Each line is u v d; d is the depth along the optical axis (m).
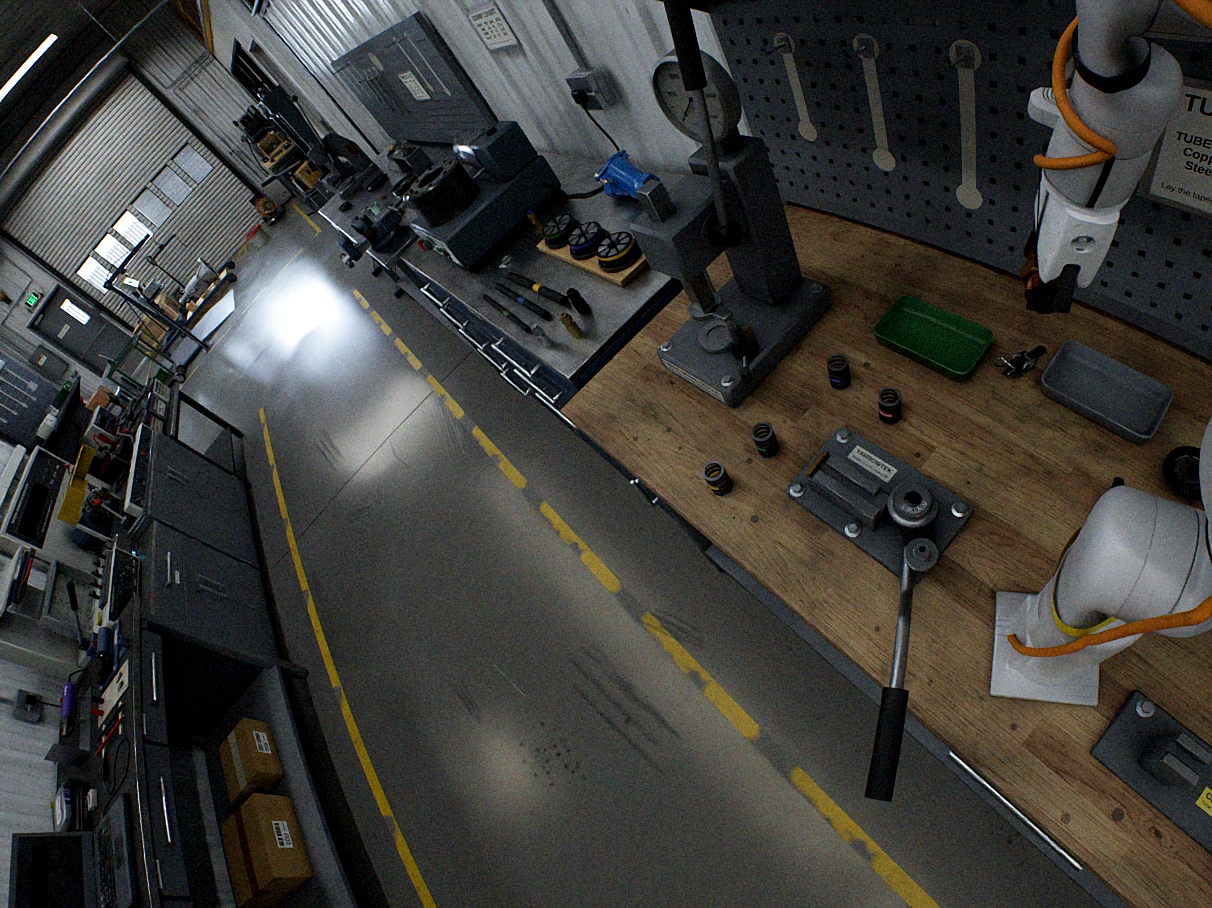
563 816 1.535
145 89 6.408
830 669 1.419
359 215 2.449
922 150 0.694
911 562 0.600
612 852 1.418
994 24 0.496
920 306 0.787
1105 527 0.285
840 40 0.640
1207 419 0.514
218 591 2.347
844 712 1.345
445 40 1.564
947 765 1.015
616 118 1.317
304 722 2.207
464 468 2.511
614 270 1.173
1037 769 0.463
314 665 2.351
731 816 1.338
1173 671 0.431
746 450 0.835
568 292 1.144
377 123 3.162
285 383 4.094
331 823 1.878
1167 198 0.441
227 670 2.145
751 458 0.824
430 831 1.690
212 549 2.556
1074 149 0.285
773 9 0.671
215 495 2.976
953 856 1.044
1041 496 0.595
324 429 3.361
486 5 1.226
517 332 1.263
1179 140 0.385
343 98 3.195
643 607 1.776
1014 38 0.453
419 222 1.607
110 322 7.948
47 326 7.336
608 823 1.469
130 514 2.227
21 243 6.320
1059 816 0.429
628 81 1.170
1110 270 0.578
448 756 1.813
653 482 0.885
